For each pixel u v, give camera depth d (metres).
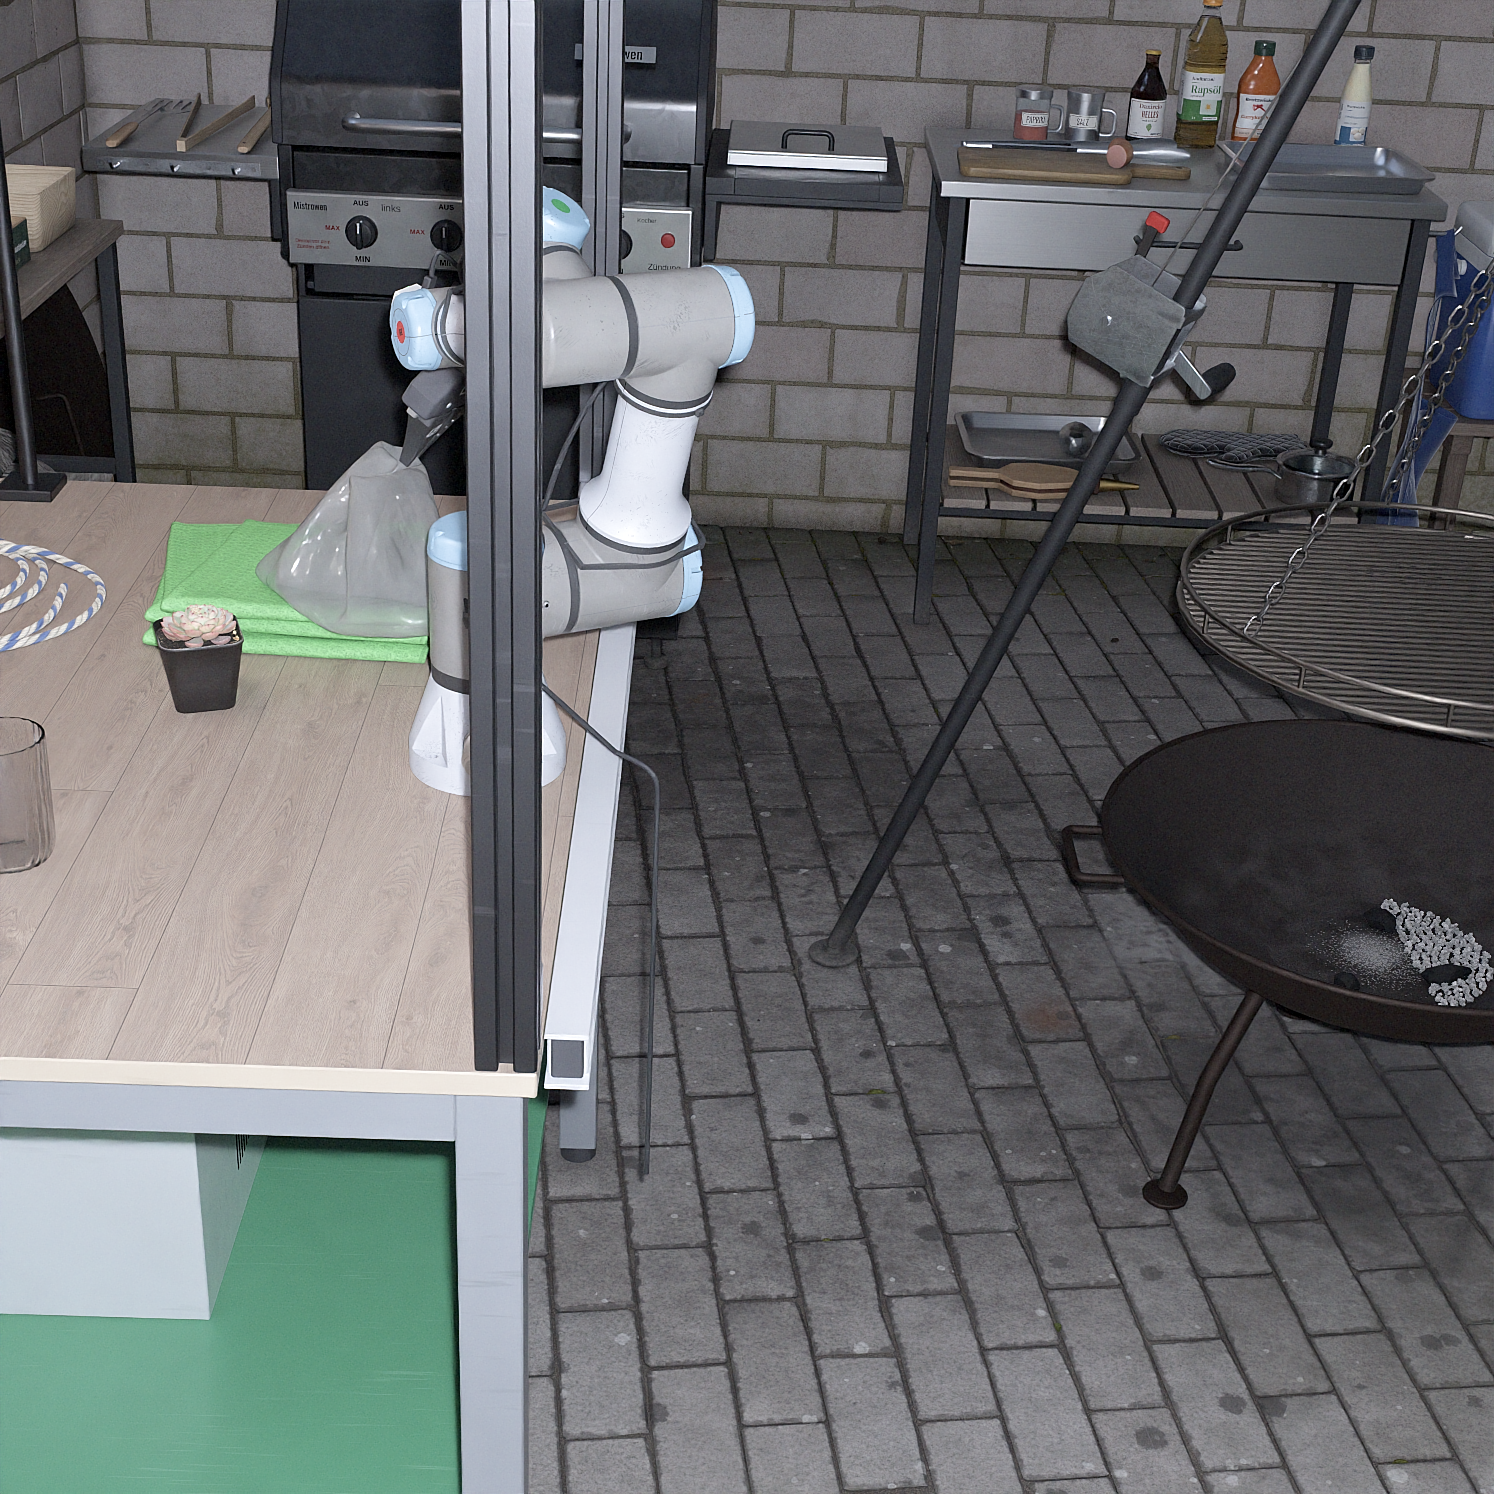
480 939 1.355
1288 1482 2.254
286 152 3.559
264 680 1.912
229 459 4.634
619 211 2.175
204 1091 1.417
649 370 1.587
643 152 3.528
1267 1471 2.266
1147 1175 2.706
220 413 4.591
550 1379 2.341
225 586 1.969
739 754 3.709
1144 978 3.117
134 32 4.247
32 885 1.583
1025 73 4.253
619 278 1.570
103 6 4.226
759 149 3.676
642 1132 2.739
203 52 4.262
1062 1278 2.525
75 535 2.198
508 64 1.122
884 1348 2.408
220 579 1.982
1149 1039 2.978
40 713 1.834
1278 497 4.193
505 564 1.253
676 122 3.510
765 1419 2.301
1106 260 3.914
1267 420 4.556
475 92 1.127
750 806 3.534
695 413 1.636
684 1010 2.994
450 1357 2.030
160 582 2.034
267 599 1.950
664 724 3.791
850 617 4.254
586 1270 2.501
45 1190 1.991
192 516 2.260
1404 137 4.295
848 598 4.341
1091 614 4.321
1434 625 2.465
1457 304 4.217
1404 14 4.193
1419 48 4.220
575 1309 2.444
